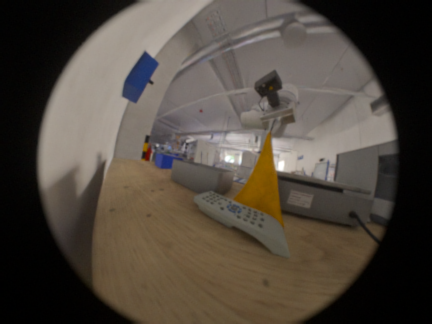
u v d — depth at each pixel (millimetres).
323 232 79
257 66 1691
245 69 1903
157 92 979
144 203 103
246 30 669
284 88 196
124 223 56
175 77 1975
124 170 196
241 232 95
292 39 428
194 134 9061
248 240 81
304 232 89
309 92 1756
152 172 272
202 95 3595
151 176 229
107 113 126
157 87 946
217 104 4175
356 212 65
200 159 3028
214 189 181
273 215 110
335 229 78
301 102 2308
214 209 108
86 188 69
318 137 2953
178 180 237
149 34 77
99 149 133
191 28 816
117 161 254
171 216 99
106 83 60
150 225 71
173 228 79
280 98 182
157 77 877
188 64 1529
